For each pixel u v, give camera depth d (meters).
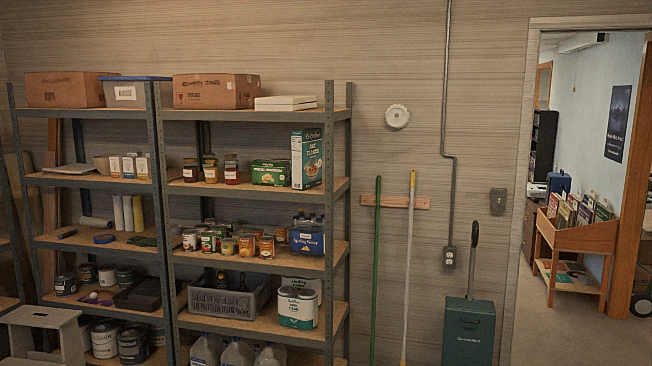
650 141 3.175
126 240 2.580
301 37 2.419
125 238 2.615
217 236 2.450
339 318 2.452
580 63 4.641
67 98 2.405
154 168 2.280
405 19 2.267
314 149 2.187
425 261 2.497
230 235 2.571
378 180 2.443
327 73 2.423
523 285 4.077
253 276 2.679
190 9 2.548
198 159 2.710
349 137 2.445
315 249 2.273
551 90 5.866
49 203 2.893
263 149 2.608
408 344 2.625
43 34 2.833
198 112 2.153
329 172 2.046
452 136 2.324
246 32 2.492
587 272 3.923
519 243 2.337
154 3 2.597
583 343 3.135
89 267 2.846
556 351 3.039
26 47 2.886
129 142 2.832
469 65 2.234
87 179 2.418
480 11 2.172
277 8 2.421
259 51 2.495
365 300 2.638
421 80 2.307
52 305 2.655
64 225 3.104
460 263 2.448
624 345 3.107
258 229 2.423
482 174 2.324
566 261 4.178
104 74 2.501
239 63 2.539
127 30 2.676
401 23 2.275
